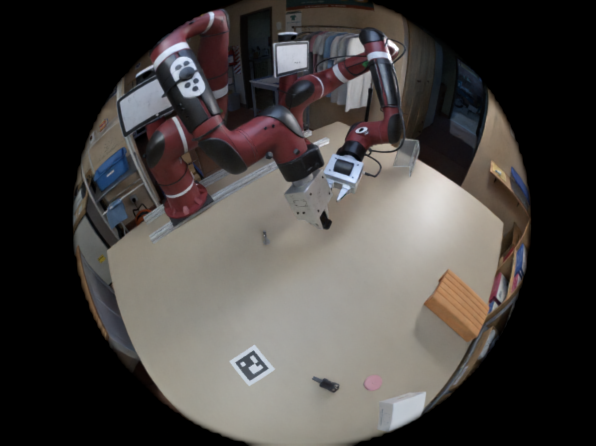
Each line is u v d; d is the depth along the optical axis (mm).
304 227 795
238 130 394
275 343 527
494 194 1356
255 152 408
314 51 1428
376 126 653
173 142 541
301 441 305
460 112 4813
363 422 347
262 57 3908
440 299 522
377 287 635
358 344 520
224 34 363
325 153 1124
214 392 411
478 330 425
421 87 2037
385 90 578
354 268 682
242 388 432
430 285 625
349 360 491
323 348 518
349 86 1454
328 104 2354
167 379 403
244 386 437
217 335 532
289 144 448
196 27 268
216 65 444
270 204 873
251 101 3615
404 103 1945
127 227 1723
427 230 780
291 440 308
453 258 687
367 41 532
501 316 611
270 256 715
